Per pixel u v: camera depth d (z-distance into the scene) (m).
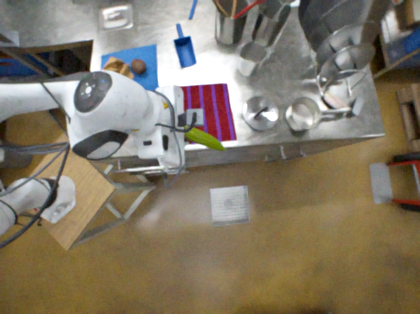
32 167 1.611
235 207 1.732
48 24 0.852
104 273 1.515
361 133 0.750
